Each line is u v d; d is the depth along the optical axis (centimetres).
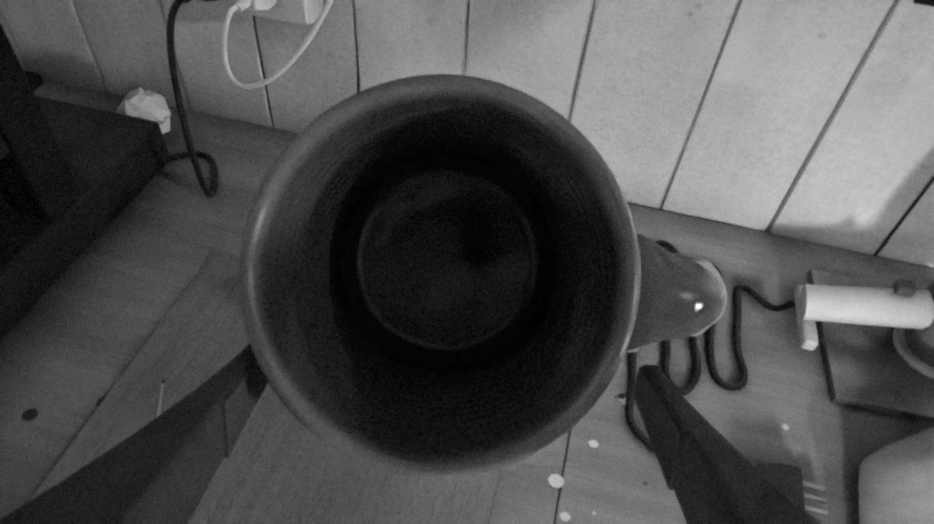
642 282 14.8
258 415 49.9
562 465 48.5
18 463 46.4
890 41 51.6
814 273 62.5
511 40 60.3
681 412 13.4
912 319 53.0
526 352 19.6
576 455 49.1
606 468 48.5
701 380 54.3
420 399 17.8
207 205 65.8
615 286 13.6
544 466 48.4
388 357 21.2
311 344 15.9
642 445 50.0
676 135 62.7
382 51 64.7
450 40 61.9
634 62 58.6
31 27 74.6
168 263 60.2
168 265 60.0
